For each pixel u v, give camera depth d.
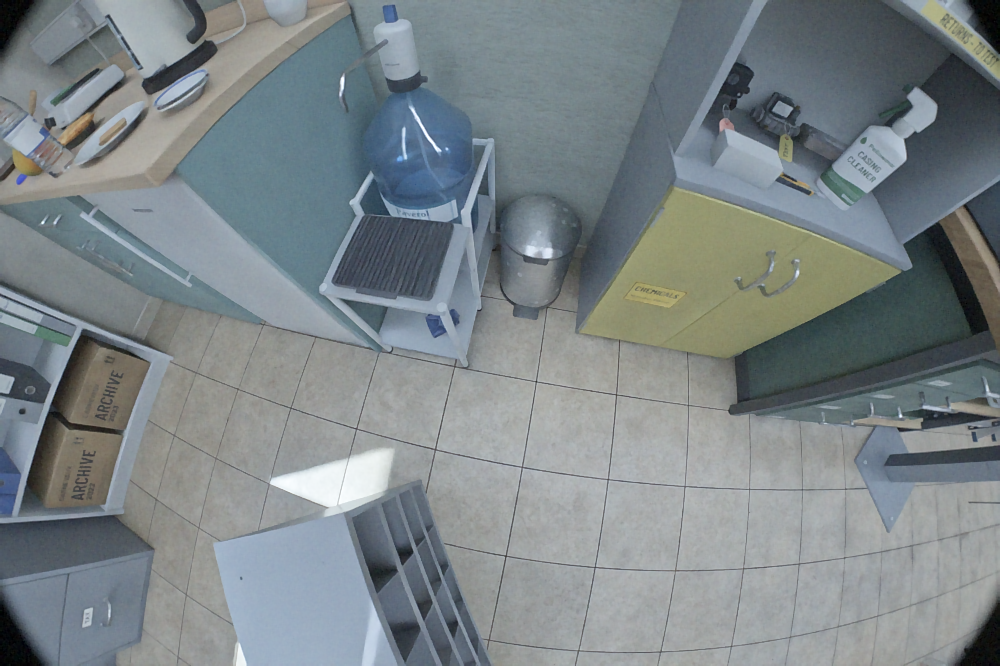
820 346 0.662
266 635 0.328
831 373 0.611
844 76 0.357
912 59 0.257
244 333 1.111
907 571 0.653
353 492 0.897
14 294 0.412
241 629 0.326
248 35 0.416
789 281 0.490
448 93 0.681
